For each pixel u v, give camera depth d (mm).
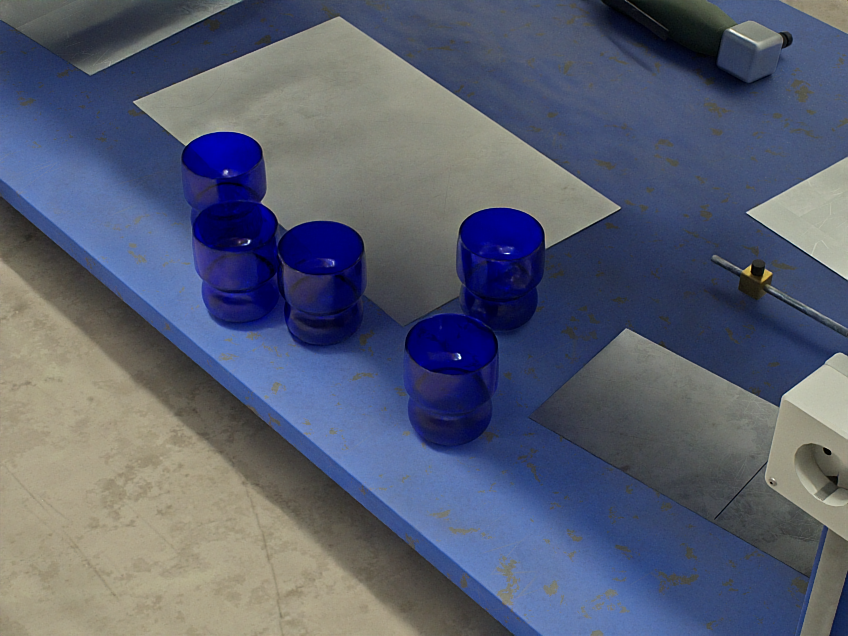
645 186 1759
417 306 1607
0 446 1738
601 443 1468
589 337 1577
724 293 1627
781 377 1537
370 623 1566
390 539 1645
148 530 1651
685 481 1434
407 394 1516
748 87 1904
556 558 1370
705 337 1578
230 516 1666
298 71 1920
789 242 1689
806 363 1551
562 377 1535
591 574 1357
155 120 1843
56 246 1991
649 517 1405
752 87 1904
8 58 1940
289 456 1730
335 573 1611
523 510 1410
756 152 1807
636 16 1956
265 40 1974
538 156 1796
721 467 1447
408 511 1408
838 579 963
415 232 1694
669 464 1450
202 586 1598
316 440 1471
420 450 1462
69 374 1822
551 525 1397
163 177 1766
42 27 1990
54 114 1854
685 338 1577
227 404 1788
